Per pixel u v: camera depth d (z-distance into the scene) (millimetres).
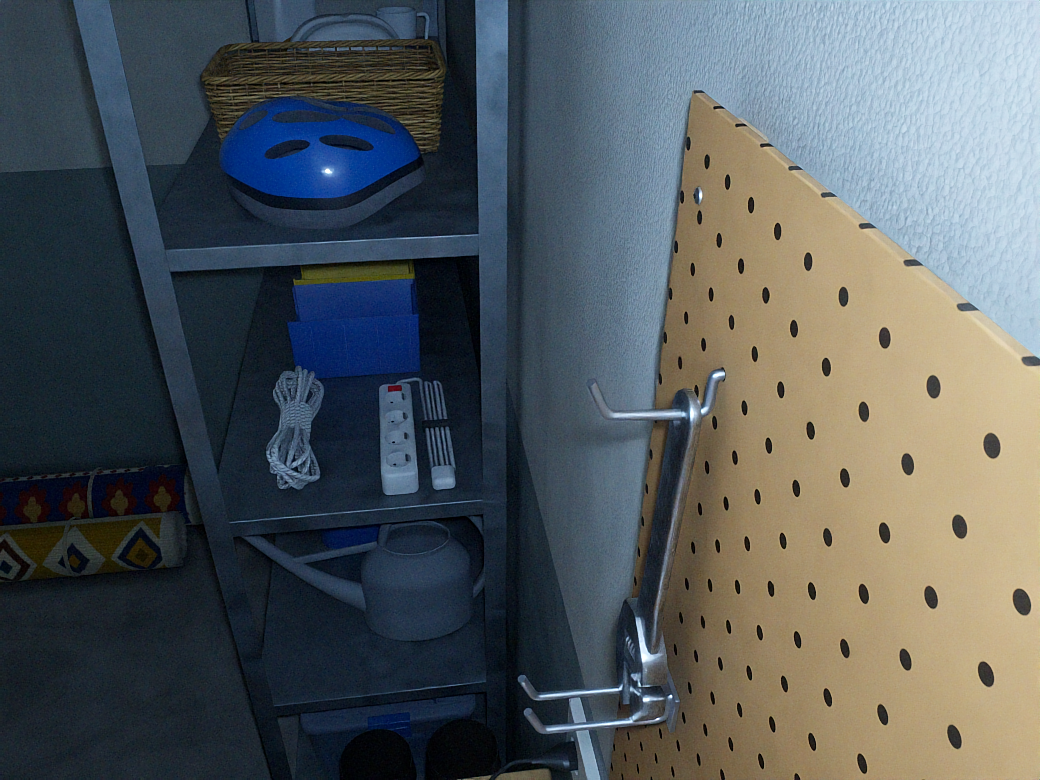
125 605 2373
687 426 363
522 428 1212
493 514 1322
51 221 2224
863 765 266
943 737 222
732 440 358
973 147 230
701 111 365
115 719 2066
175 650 2247
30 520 2478
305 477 1295
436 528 1614
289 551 1816
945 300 210
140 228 989
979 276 232
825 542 282
